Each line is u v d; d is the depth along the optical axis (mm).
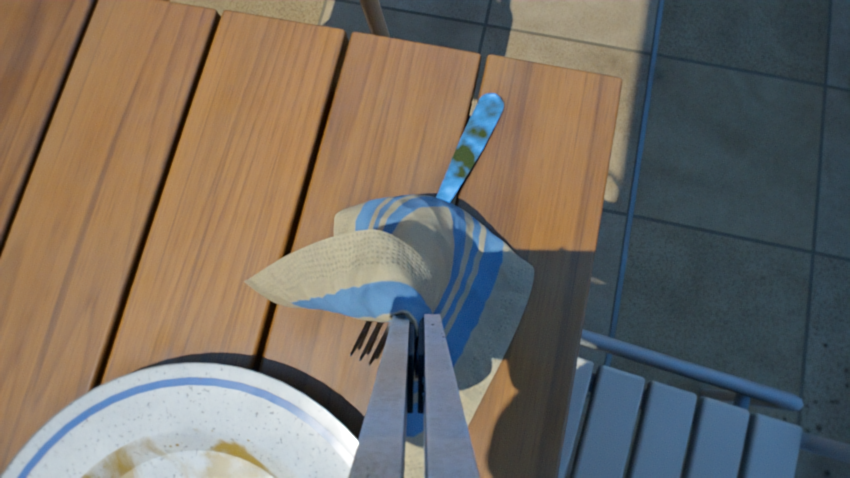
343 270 215
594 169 326
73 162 344
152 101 350
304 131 340
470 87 341
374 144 336
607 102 334
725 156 1094
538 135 332
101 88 354
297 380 309
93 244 332
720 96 1121
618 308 1041
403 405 125
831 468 964
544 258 316
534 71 341
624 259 1060
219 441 294
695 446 570
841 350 1005
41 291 327
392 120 339
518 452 295
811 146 1089
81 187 340
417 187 329
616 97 335
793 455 562
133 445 293
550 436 296
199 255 327
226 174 337
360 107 342
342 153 336
